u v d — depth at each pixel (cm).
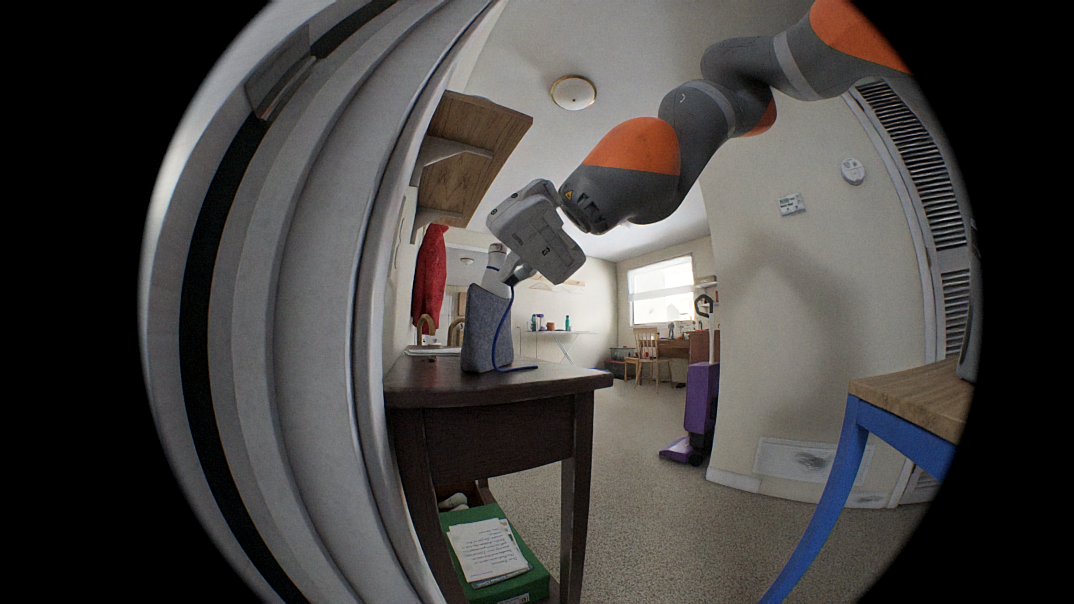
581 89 109.1
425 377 24.7
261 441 5.0
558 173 210.6
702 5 39.9
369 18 13.8
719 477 88.1
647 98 116.0
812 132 53.7
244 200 5.5
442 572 16.7
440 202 49.8
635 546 57.6
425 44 12.5
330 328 9.7
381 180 13.0
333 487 7.8
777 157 73.9
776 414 73.7
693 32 58.9
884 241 34.5
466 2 14.6
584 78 104.1
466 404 21.9
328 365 9.4
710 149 29.5
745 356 91.9
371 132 11.0
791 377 71.2
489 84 107.0
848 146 39.4
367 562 6.9
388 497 10.7
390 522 10.1
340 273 10.3
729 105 24.4
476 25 17.1
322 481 7.4
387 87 11.2
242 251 5.5
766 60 15.5
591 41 78.0
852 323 49.5
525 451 27.5
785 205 73.6
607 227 32.1
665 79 97.5
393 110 11.8
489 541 38.8
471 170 39.5
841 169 45.3
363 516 8.3
